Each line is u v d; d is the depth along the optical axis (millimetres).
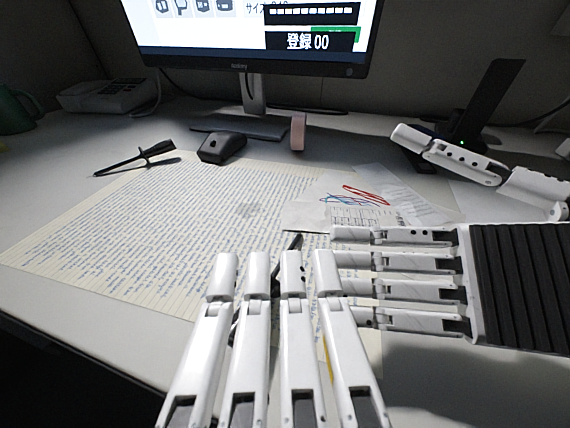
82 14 688
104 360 164
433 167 364
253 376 75
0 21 561
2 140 470
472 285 132
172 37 451
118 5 637
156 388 152
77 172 369
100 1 645
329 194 317
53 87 682
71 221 278
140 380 156
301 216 281
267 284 113
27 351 767
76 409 679
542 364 161
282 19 374
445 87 525
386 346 170
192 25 424
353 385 72
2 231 265
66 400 695
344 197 312
